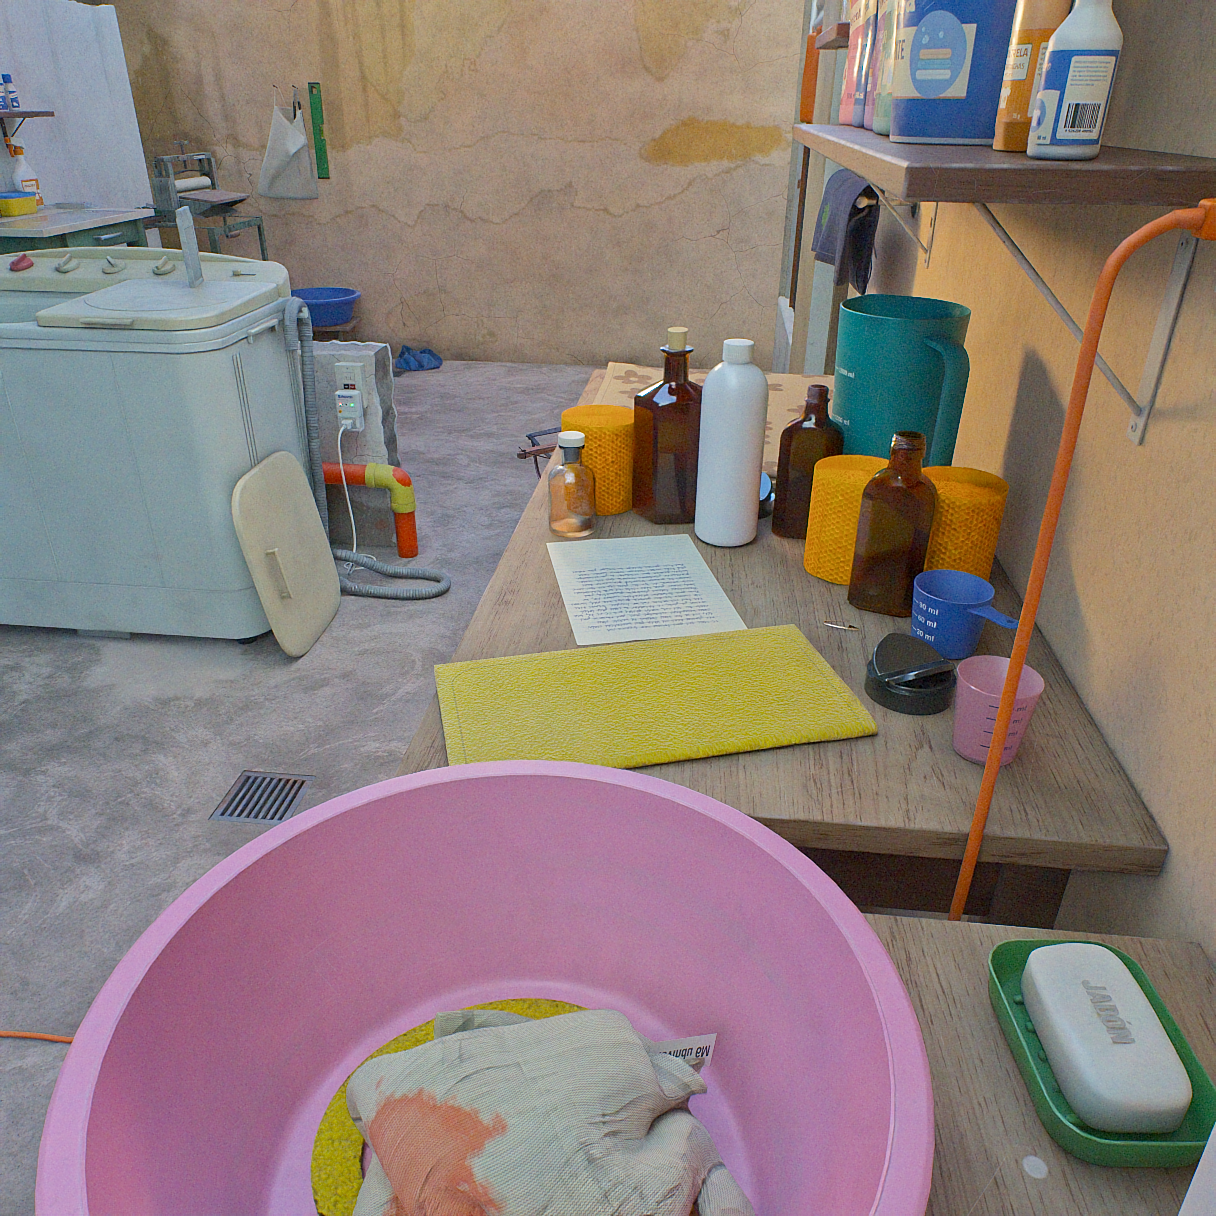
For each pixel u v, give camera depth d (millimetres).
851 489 853
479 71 4278
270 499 2201
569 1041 382
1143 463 657
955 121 717
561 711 691
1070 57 517
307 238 4704
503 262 4651
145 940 397
